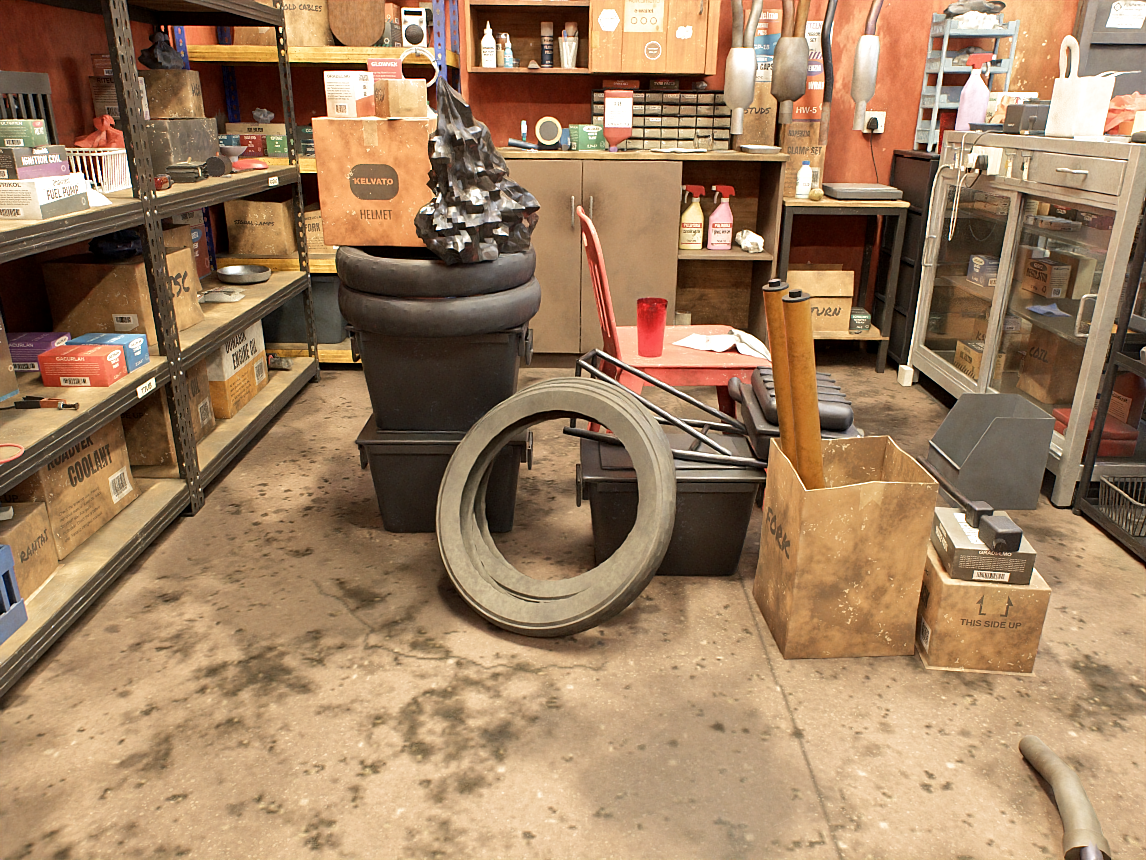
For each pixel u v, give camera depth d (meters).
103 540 2.035
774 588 1.859
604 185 3.433
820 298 3.698
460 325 1.953
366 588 2.037
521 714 1.622
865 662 1.786
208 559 2.157
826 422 1.923
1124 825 1.387
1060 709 1.653
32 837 1.340
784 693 1.689
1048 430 2.390
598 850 1.329
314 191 3.847
